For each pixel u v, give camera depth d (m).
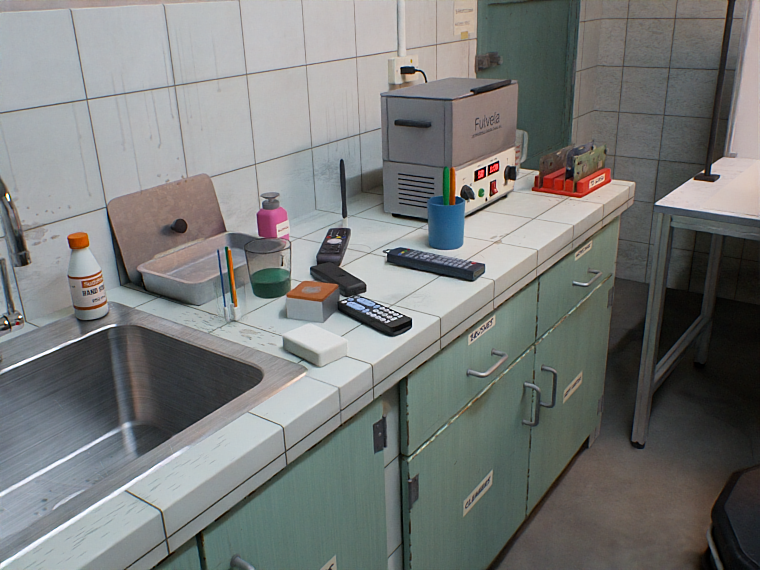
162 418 1.311
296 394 1.038
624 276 3.579
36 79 1.230
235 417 0.983
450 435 1.407
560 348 1.828
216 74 1.541
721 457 2.242
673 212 1.979
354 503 1.166
